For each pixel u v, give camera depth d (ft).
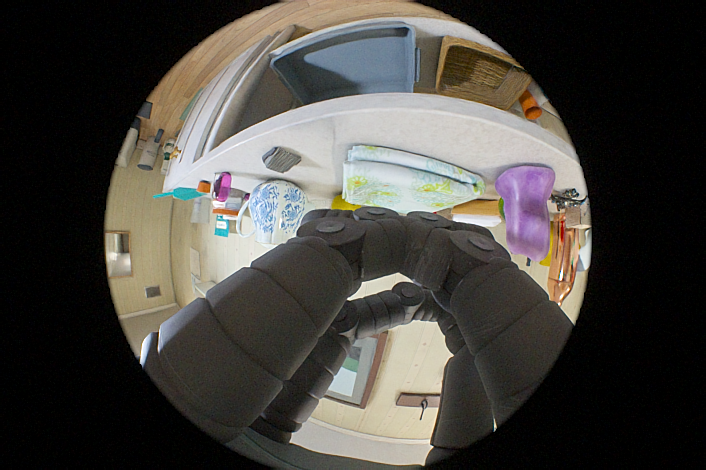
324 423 1.642
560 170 0.188
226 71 0.968
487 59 0.424
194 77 1.002
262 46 0.788
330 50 0.814
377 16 0.627
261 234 0.958
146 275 2.639
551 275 0.499
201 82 1.214
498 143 0.286
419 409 1.225
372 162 0.502
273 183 0.908
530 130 0.178
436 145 0.424
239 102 0.781
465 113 0.250
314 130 0.439
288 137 0.478
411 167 0.522
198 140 0.770
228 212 1.385
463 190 0.503
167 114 1.481
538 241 0.291
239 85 0.736
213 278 2.430
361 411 1.480
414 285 0.220
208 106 0.896
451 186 0.505
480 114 0.236
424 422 1.156
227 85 0.750
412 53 0.626
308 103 1.479
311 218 0.171
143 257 2.570
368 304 0.192
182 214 3.250
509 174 0.363
